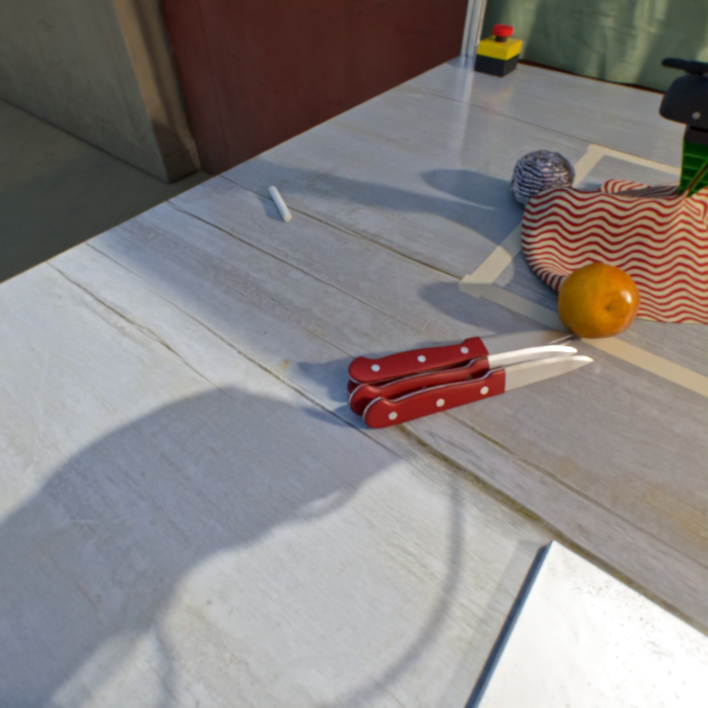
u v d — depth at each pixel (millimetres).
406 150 728
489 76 973
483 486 347
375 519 329
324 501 338
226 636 279
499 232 576
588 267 423
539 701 251
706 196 509
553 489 346
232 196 627
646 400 402
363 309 478
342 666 269
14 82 2780
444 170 685
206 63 1943
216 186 645
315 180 659
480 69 984
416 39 1339
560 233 531
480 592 297
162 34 1970
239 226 578
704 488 347
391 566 307
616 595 288
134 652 273
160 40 1974
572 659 264
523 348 424
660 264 499
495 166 696
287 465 357
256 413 389
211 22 1794
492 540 320
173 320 464
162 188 2295
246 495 340
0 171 2396
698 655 266
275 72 1739
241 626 283
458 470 356
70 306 476
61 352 433
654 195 521
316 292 495
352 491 343
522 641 270
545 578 294
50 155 2524
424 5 1272
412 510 334
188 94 2136
